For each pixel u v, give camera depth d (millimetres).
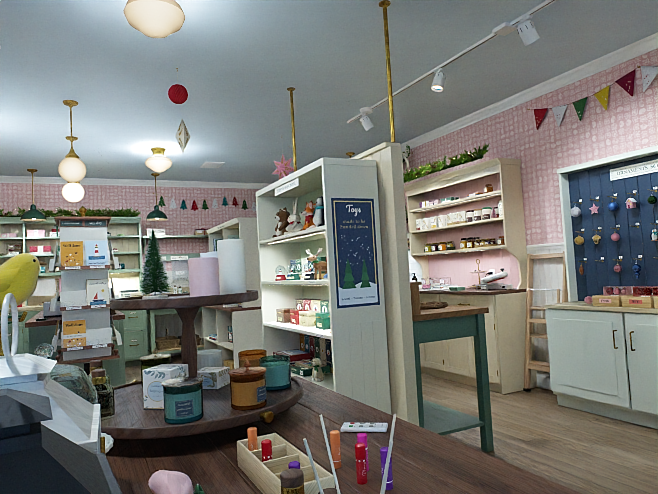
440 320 3041
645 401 3344
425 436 1131
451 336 3069
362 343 2870
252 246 5018
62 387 530
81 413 499
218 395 1369
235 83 4058
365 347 2877
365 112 4872
